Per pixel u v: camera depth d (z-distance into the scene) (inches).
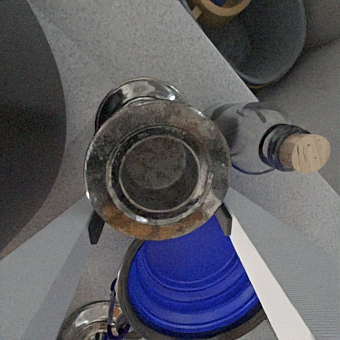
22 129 3.37
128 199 2.50
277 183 7.93
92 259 7.68
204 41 6.19
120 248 7.73
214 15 24.68
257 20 32.20
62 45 5.72
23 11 4.14
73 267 2.09
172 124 2.27
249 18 33.11
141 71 6.16
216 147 2.42
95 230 2.54
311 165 3.28
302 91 25.97
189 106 2.25
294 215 8.46
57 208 6.96
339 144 16.88
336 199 8.53
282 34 29.68
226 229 2.66
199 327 7.32
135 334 6.72
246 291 7.57
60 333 8.26
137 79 6.13
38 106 3.90
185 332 7.12
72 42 5.73
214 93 6.65
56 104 4.76
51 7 5.48
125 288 5.91
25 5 4.41
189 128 2.31
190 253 8.13
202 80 6.49
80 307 8.19
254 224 2.39
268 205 8.15
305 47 32.62
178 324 7.25
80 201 2.99
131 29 5.84
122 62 6.03
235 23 34.70
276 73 27.86
